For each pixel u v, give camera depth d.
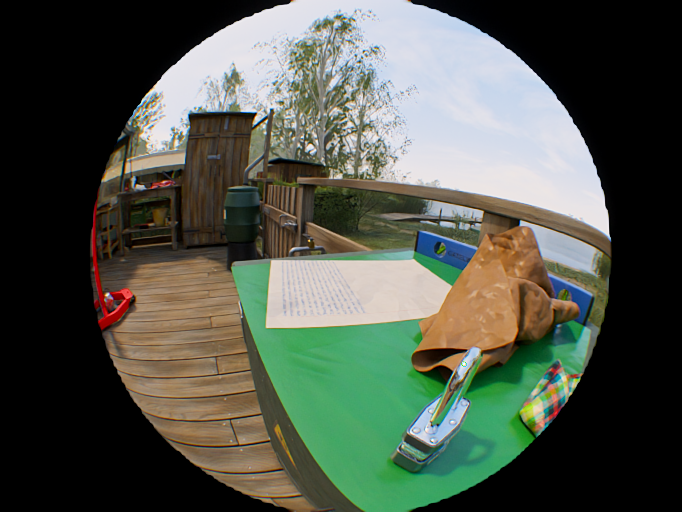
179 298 1.589
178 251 2.658
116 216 2.210
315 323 0.250
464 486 0.065
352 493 0.077
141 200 3.912
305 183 1.225
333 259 0.468
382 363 0.197
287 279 0.353
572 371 0.140
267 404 0.341
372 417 0.139
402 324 0.263
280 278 0.353
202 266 2.289
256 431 0.718
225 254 2.744
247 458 0.569
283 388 0.157
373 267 0.441
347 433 0.124
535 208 0.344
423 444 0.085
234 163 2.794
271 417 0.341
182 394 0.768
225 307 1.607
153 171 4.612
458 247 0.475
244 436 0.675
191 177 2.534
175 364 0.937
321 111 10.578
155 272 1.943
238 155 2.787
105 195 4.446
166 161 5.352
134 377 0.674
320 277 0.372
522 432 0.098
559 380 0.111
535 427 0.087
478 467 0.081
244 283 0.324
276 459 0.605
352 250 0.952
